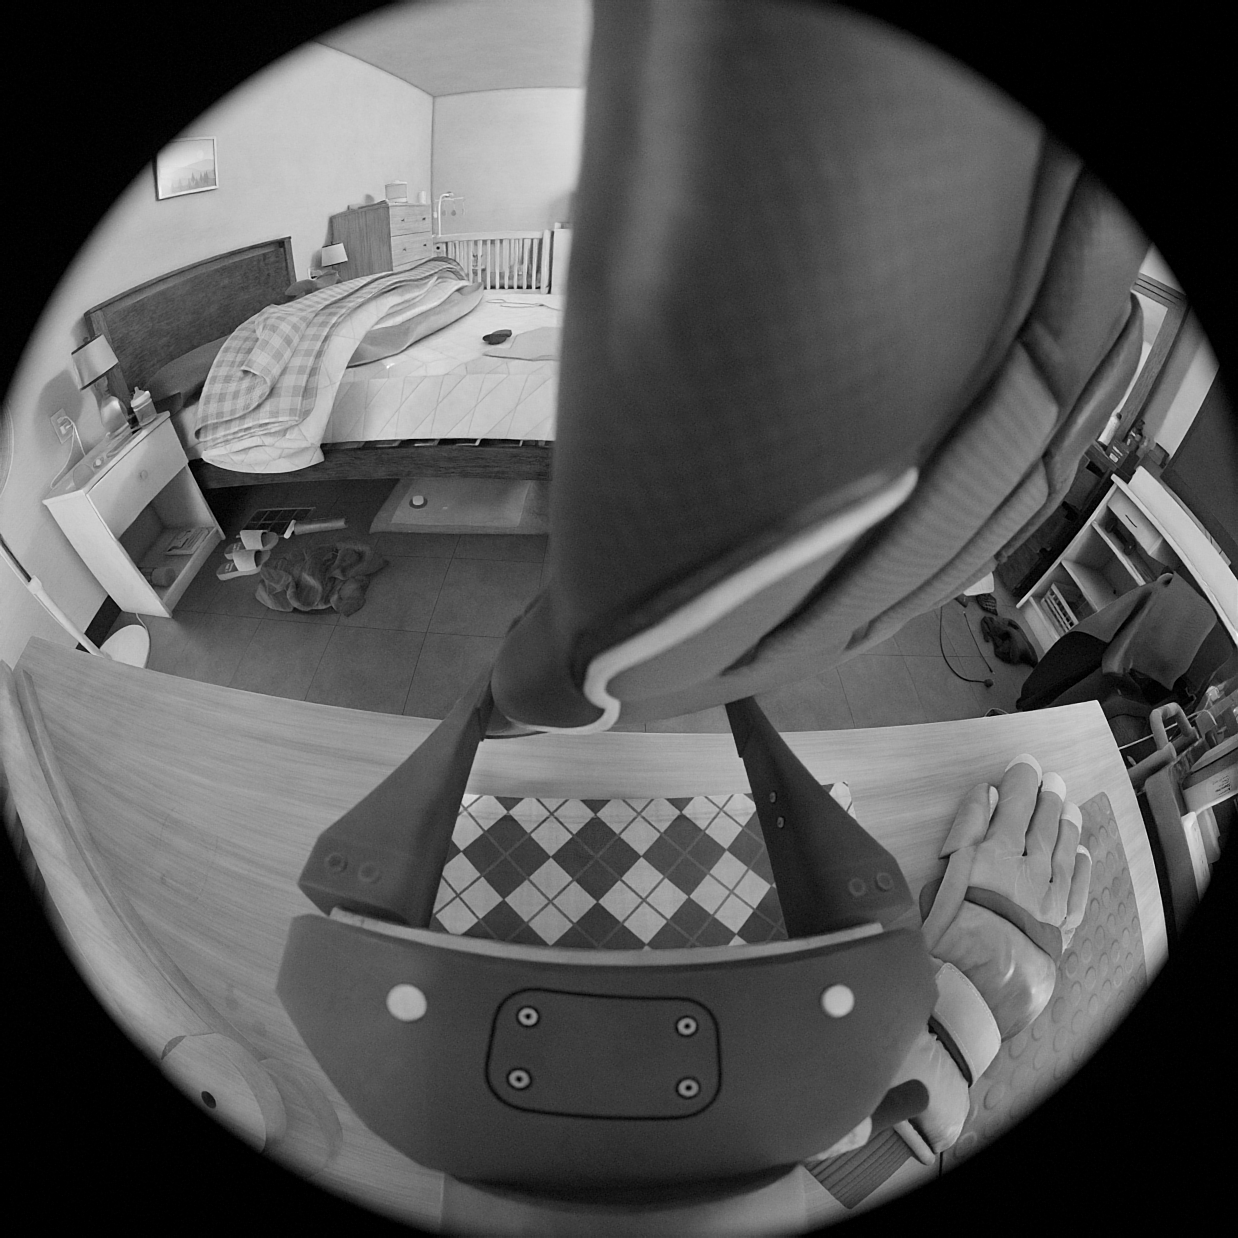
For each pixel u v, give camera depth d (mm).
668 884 174
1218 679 568
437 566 1294
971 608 1474
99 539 699
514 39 1070
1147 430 903
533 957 59
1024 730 245
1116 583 1201
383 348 1087
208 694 198
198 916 116
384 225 1788
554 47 1231
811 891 72
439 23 722
